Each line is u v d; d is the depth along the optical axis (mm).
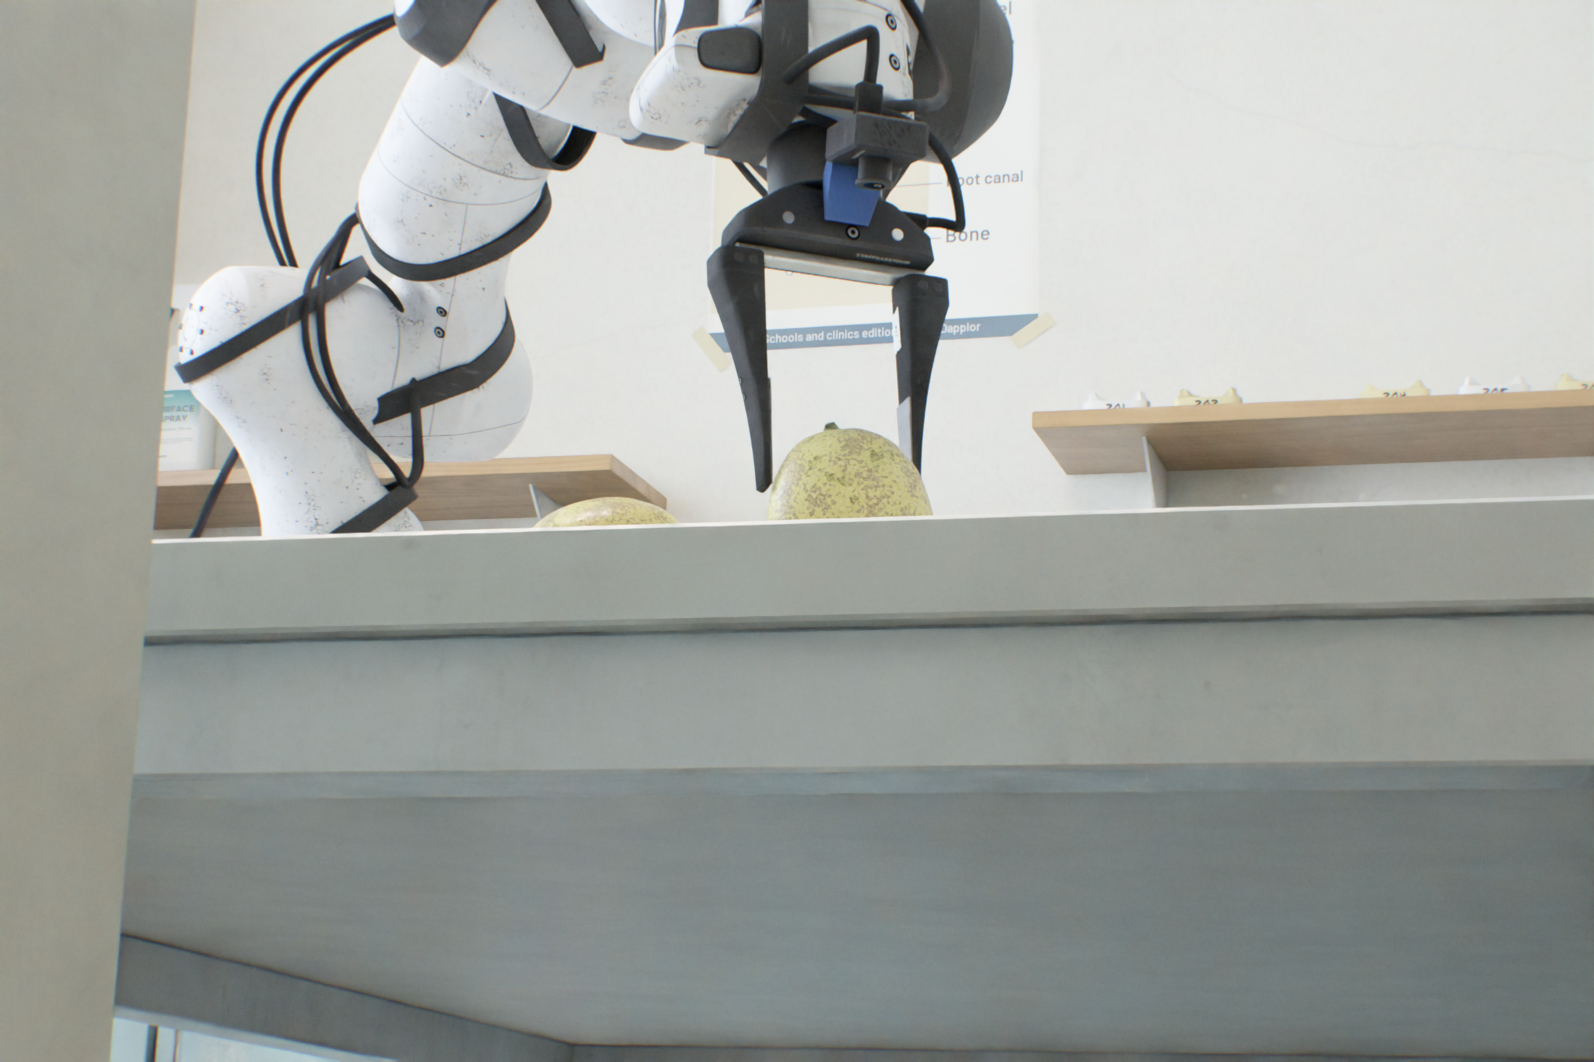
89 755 494
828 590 976
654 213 3970
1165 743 948
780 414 3862
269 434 2088
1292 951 1853
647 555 995
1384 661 936
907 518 976
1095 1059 2667
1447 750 926
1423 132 3727
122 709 505
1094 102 3846
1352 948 1827
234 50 4188
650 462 3893
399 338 2126
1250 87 3797
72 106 494
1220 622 952
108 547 502
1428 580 929
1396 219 3711
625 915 1787
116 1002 1967
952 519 971
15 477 474
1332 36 3784
